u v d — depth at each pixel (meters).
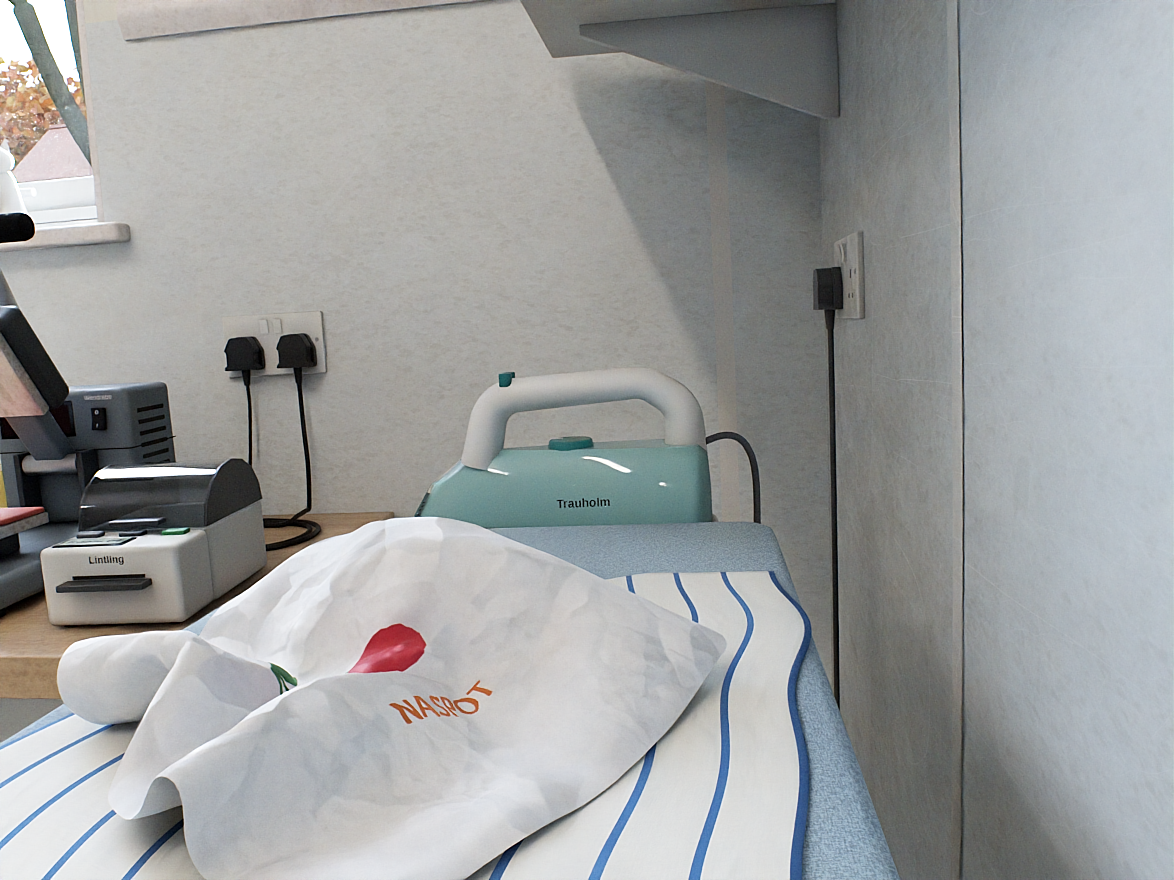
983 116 0.518
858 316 0.912
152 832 0.322
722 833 0.303
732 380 1.222
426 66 1.215
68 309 1.317
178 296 1.295
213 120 1.257
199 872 0.293
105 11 1.254
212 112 1.256
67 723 0.418
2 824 0.331
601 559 0.666
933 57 0.616
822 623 1.251
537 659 0.413
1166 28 0.313
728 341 1.216
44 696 0.759
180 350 1.305
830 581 1.238
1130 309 0.352
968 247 0.559
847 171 0.975
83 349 1.322
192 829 0.295
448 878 0.281
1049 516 0.445
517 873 0.288
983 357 0.539
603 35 1.016
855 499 1.012
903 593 0.783
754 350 1.214
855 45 0.894
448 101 1.218
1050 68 0.418
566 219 1.220
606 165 1.205
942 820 0.672
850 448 1.033
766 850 0.292
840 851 0.292
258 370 1.288
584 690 0.386
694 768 0.349
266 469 1.313
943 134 0.602
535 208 1.223
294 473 1.309
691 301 1.215
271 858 0.300
